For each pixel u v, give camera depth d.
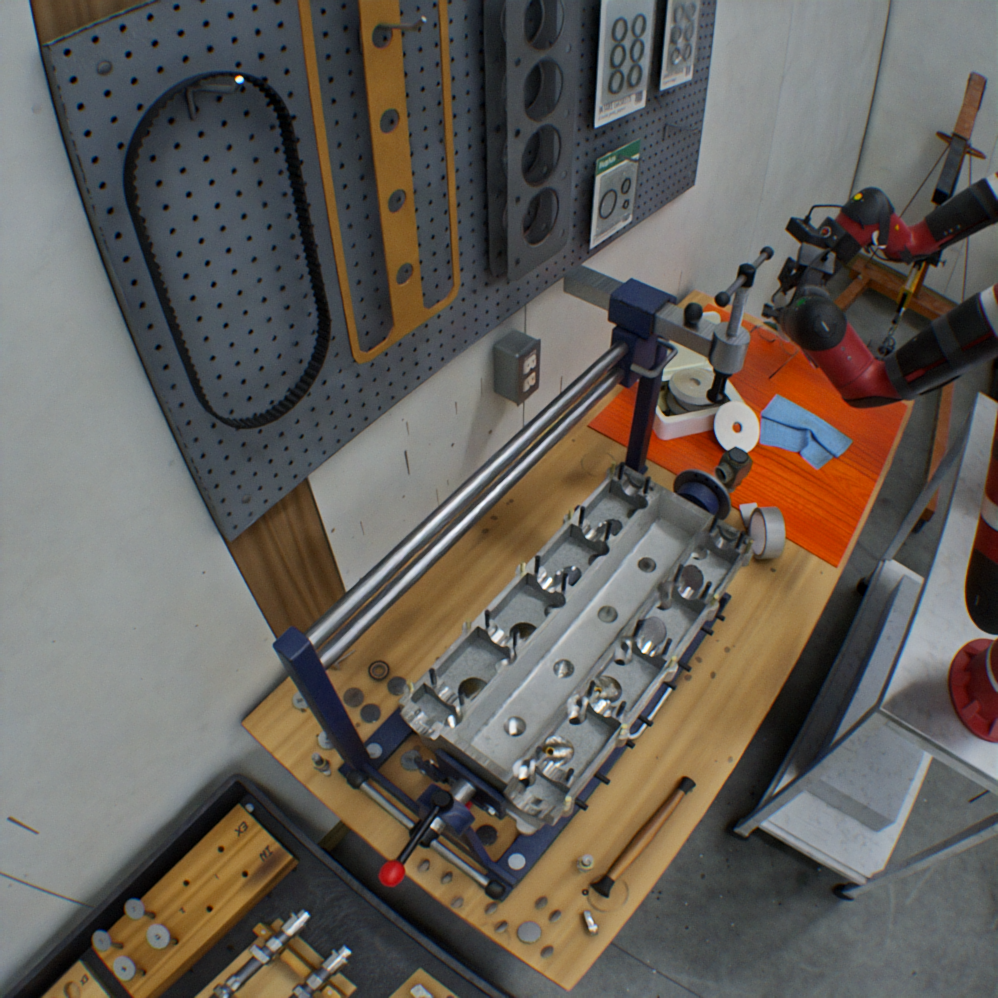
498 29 0.698
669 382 1.419
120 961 0.776
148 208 0.515
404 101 0.640
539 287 1.119
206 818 1.011
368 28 0.547
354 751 0.907
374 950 0.920
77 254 0.498
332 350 0.810
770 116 1.660
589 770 0.731
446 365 1.058
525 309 1.163
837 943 1.471
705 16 1.069
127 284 0.539
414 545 0.780
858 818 1.497
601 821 0.943
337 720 0.819
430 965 0.906
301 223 0.650
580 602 0.900
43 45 0.353
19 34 0.335
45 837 0.763
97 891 0.915
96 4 0.373
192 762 1.000
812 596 1.171
